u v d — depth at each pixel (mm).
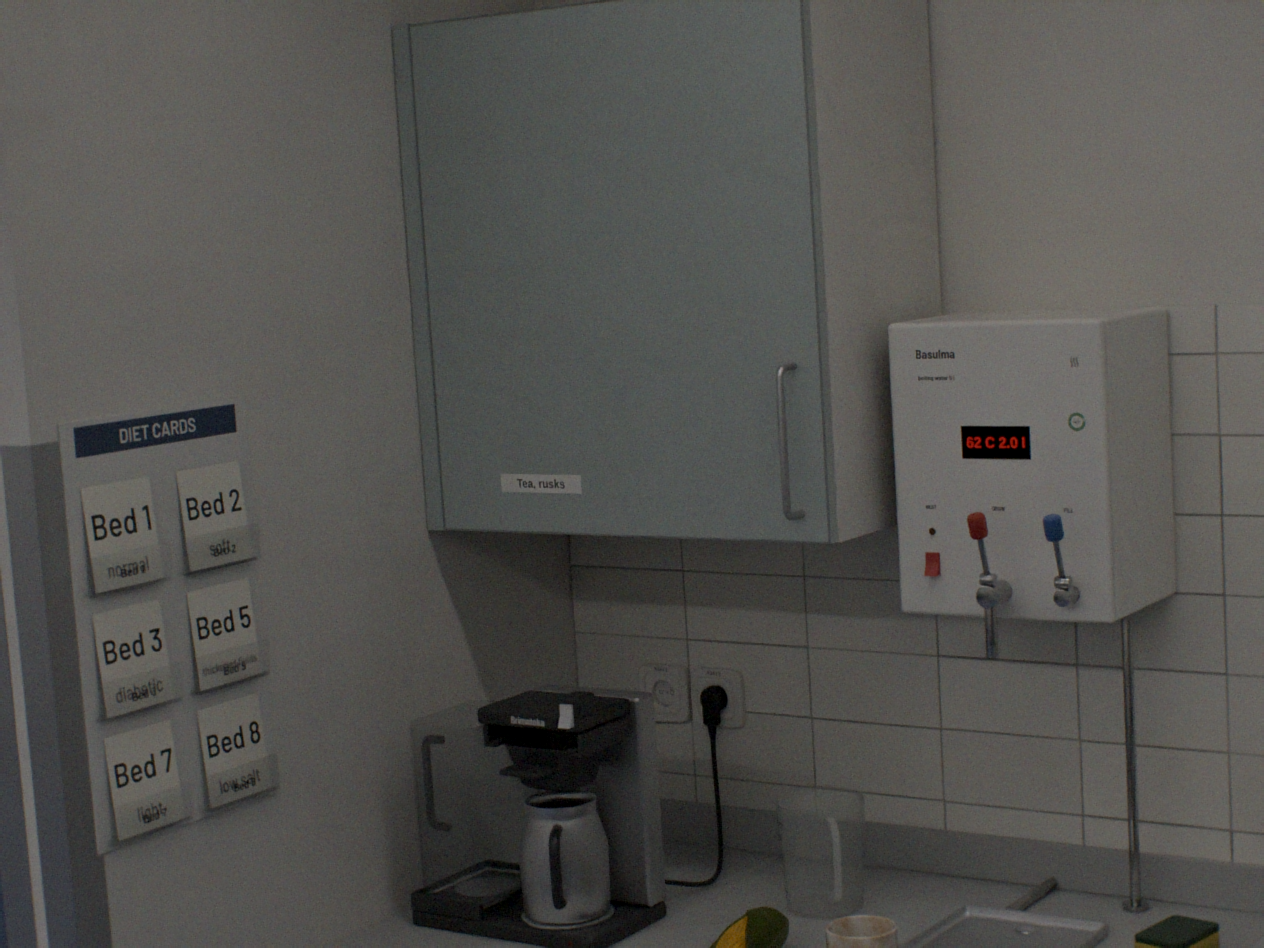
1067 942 2746
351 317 2947
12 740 2588
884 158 2823
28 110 2496
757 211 2723
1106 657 2895
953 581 2763
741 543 3183
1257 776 2802
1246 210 2722
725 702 3218
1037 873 2978
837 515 2738
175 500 2686
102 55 2585
